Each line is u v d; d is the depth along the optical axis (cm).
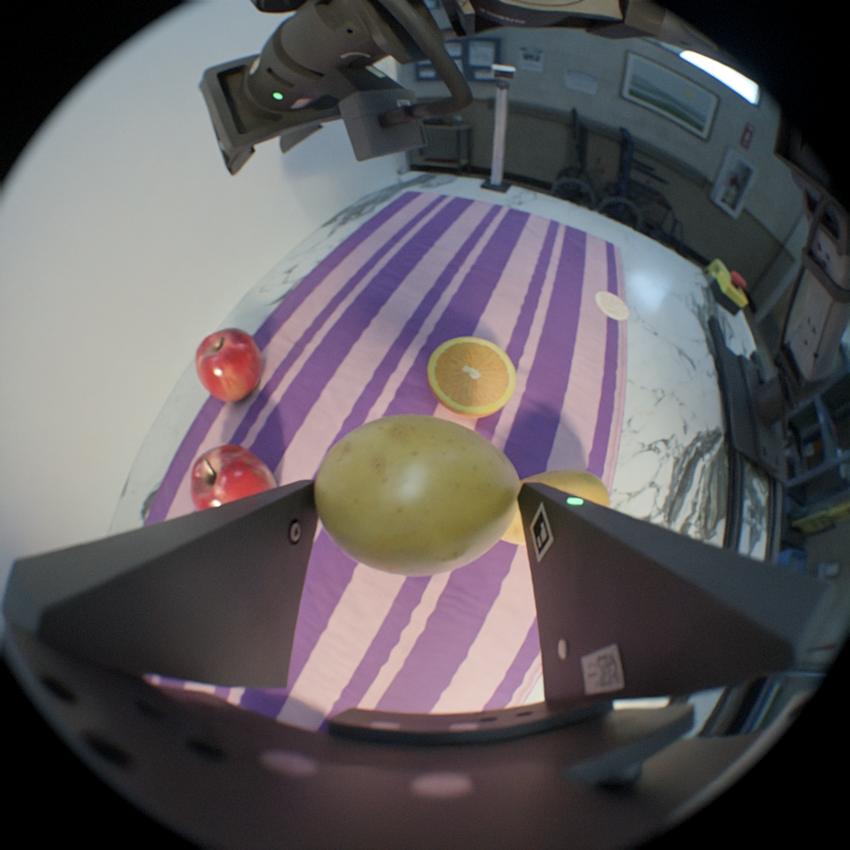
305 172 33.3
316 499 8.3
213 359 22.6
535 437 24.9
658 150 104.1
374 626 19.1
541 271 34.6
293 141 14.7
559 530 6.4
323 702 15.7
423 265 35.8
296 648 18.1
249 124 8.6
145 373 25.4
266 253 36.7
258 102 7.2
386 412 26.9
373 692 16.4
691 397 25.4
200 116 12.2
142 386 25.5
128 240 15.3
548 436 24.9
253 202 28.9
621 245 39.0
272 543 6.3
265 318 34.1
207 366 22.5
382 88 6.4
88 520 18.5
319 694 16.1
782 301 90.5
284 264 39.5
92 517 19.2
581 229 40.7
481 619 18.9
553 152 170.4
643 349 28.6
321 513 8.0
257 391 29.0
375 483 7.1
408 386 27.9
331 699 15.9
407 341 30.2
